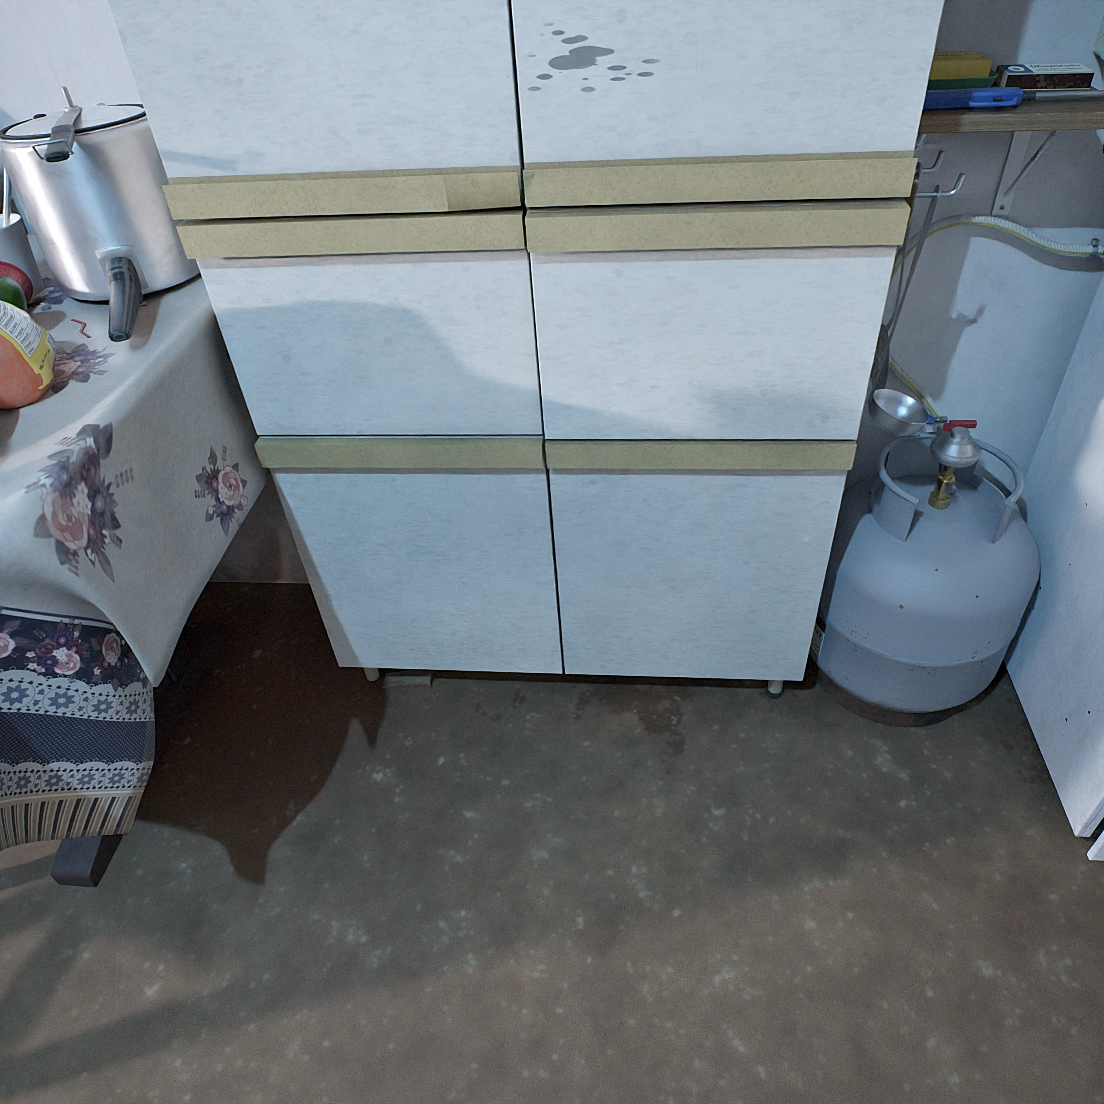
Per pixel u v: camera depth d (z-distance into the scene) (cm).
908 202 93.8
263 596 187.6
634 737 152.5
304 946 126.7
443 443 117.9
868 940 122.3
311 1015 119.0
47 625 85.1
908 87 84.4
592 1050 113.4
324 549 136.0
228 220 100.0
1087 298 130.2
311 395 116.3
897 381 143.0
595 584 135.7
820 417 109.9
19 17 117.1
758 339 103.3
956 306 133.1
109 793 99.8
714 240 93.7
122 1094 112.4
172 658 159.9
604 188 92.2
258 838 141.3
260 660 172.7
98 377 100.8
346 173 95.4
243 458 122.2
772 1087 108.7
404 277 103.3
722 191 91.2
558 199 93.5
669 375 107.8
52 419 93.8
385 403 116.0
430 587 139.7
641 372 107.9
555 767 148.6
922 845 133.0
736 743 150.1
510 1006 118.4
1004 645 136.4
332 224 97.7
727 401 109.5
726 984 118.9
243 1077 113.3
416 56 86.7
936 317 134.7
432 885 133.0
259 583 191.1
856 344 102.5
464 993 120.1
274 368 113.9
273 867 137.0
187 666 164.2
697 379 107.8
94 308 117.3
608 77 86.4
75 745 93.6
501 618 143.2
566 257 98.6
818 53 83.2
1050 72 104.2
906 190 89.4
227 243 100.4
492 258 100.7
